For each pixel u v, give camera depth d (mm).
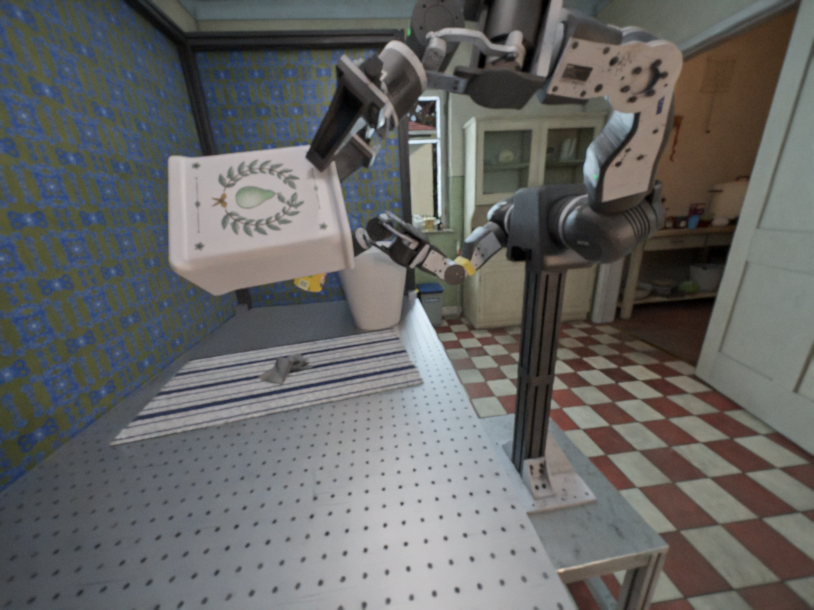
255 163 258
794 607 835
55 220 558
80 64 634
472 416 550
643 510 1116
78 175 609
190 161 252
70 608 307
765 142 1480
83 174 620
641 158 337
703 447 1375
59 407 538
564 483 747
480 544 342
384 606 293
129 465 485
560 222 496
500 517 370
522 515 371
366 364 753
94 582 328
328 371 731
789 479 1201
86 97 641
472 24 2476
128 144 743
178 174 244
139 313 734
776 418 1437
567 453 847
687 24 1830
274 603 301
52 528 390
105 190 668
